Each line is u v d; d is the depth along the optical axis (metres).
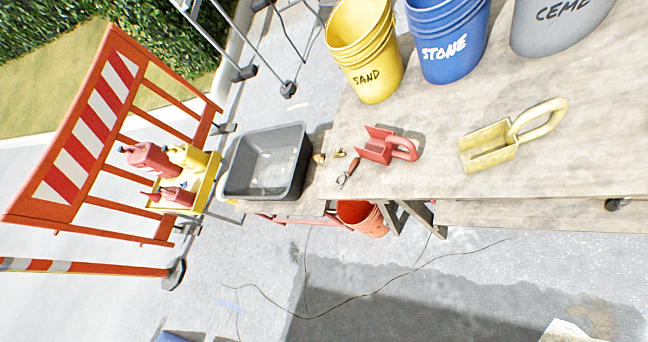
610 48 0.622
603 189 0.543
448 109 0.779
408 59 0.921
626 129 0.559
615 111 0.577
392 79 0.864
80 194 2.177
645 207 0.887
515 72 0.711
